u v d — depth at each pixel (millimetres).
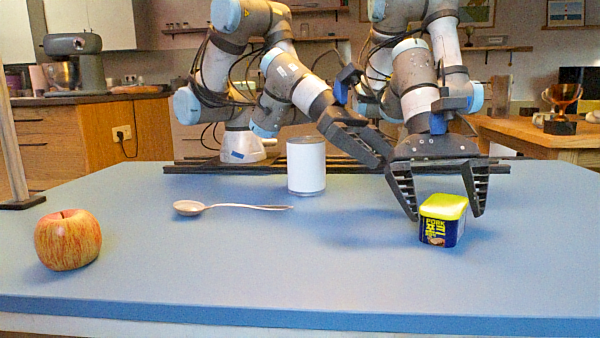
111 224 598
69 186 844
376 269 432
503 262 438
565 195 683
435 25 695
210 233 552
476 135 557
